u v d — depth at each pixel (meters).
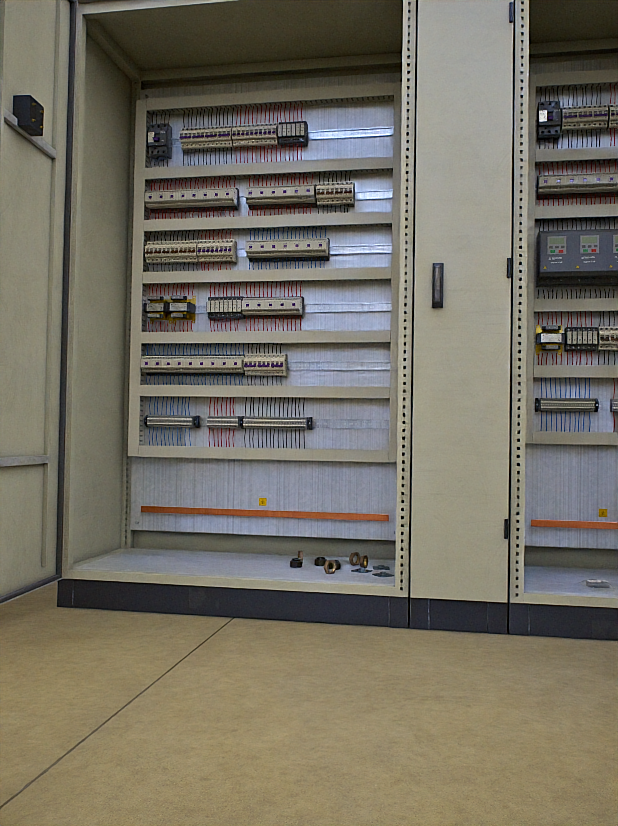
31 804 1.278
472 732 1.625
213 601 2.611
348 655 2.179
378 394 2.966
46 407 2.572
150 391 3.131
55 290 2.636
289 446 3.084
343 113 3.081
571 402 2.850
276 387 3.038
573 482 2.887
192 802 1.296
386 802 1.308
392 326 2.963
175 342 3.118
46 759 1.455
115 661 2.084
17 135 2.359
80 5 2.751
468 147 2.470
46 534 2.561
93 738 1.559
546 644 2.327
